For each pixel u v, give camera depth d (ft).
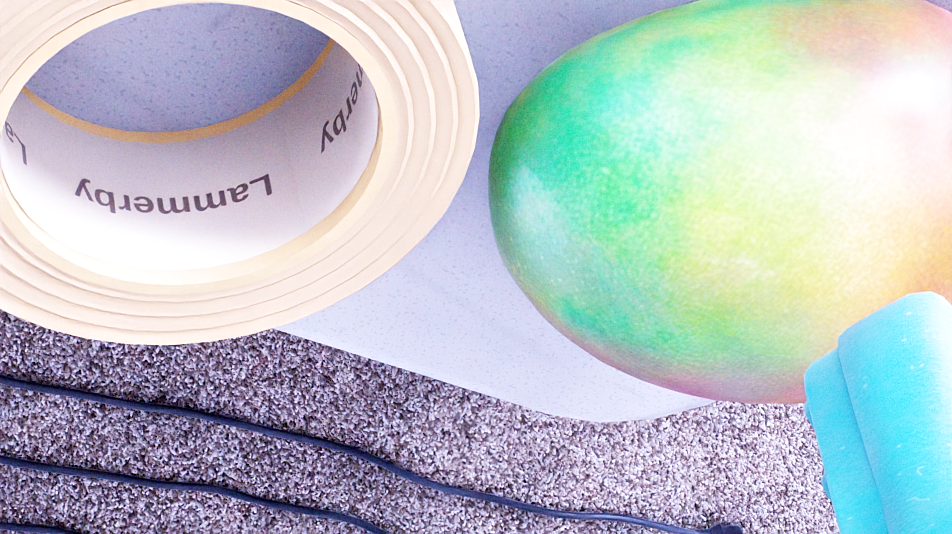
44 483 5.641
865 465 0.424
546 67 1.455
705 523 6.462
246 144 1.525
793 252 1.390
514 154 1.432
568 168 1.403
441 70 1.346
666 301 1.415
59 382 5.358
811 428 6.208
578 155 1.398
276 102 1.538
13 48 1.261
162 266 1.445
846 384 0.449
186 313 1.462
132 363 5.362
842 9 1.433
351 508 6.046
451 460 5.950
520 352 1.818
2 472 5.576
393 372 5.609
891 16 1.431
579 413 1.905
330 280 1.469
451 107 1.371
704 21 1.419
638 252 1.402
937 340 0.442
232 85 1.525
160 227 1.471
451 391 5.721
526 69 1.575
